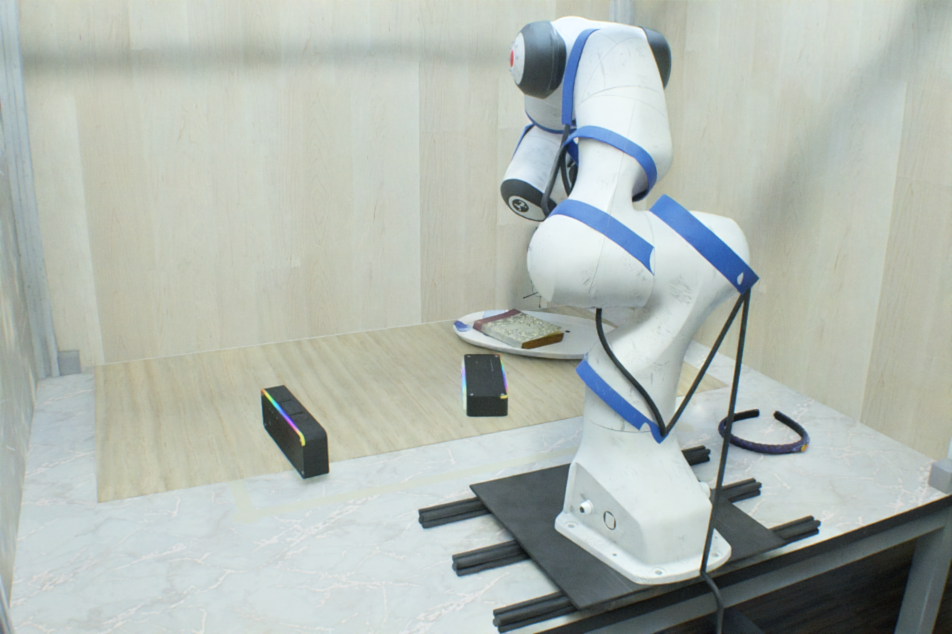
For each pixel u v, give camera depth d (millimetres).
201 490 1154
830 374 1436
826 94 1368
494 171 1845
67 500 1113
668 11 1723
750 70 1527
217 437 1308
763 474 1215
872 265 1325
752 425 1377
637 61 983
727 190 1629
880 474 1209
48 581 935
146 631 861
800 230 1464
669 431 978
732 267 927
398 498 1146
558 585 920
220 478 1183
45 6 1394
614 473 973
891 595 2095
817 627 1983
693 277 921
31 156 1445
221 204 1622
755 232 1571
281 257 1702
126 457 1235
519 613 878
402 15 1665
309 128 1652
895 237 1276
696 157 1704
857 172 1330
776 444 1271
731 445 1306
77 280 1547
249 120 1600
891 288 1295
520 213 1493
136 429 1328
